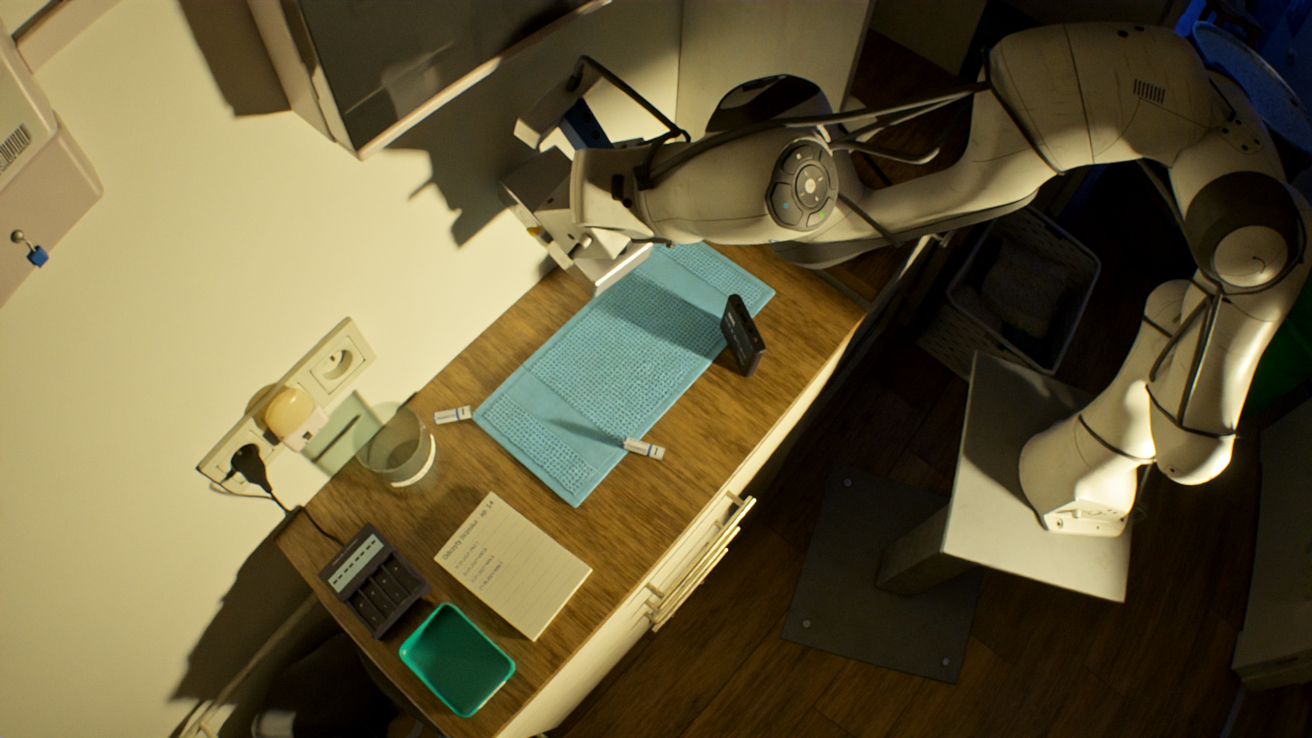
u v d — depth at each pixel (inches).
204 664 28.94
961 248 81.13
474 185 26.81
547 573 28.87
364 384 28.83
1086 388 72.54
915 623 59.84
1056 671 57.41
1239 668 53.76
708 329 34.82
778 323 35.25
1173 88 12.96
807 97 20.24
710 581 62.14
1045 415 37.83
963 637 59.08
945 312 67.46
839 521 64.51
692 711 56.50
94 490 17.62
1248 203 12.62
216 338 19.83
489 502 30.22
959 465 36.32
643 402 32.90
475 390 33.04
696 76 32.69
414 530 29.73
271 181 18.18
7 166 8.51
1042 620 60.02
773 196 18.18
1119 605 60.32
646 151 20.93
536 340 34.39
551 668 27.23
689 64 32.33
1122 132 14.49
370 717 51.02
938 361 73.48
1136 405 27.38
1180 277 77.87
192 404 20.33
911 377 72.44
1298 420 60.74
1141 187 74.39
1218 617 58.68
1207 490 66.38
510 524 29.80
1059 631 59.38
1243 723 51.81
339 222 21.85
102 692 21.87
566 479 31.05
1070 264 81.20
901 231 21.61
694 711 56.50
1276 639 48.92
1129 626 59.13
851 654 58.56
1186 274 76.93
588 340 34.34
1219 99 13.98
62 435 15.38
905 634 59.37
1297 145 50.13
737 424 32.64
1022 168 17.28
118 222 13.99
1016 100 15.78
